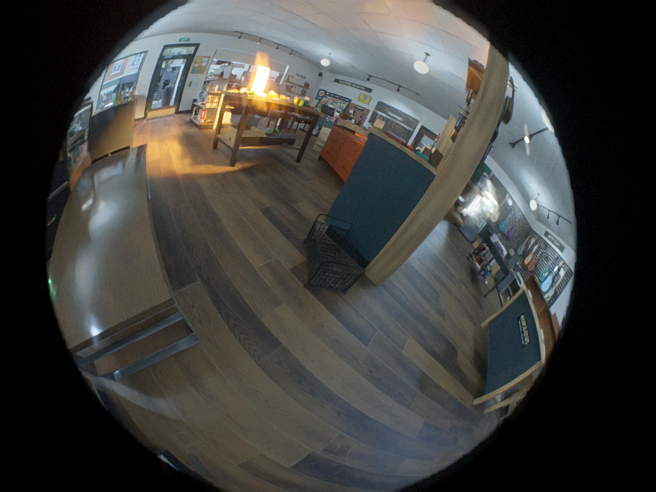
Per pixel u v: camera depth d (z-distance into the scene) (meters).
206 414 0.325
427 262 1.795
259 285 0.895
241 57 3.001
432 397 0.597
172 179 1.190
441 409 0.501
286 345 0.715
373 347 0.839
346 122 3.114
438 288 1.510
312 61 4.271
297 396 0.540
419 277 1.506
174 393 0.323
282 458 0.253
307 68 4.771
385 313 1.051
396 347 0.873
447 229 3.526
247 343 0.654
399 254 1.033
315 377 0.634
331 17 1.033
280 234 1.228
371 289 1.168
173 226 0.899
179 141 1.781
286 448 0.308
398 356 0.826
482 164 0.575
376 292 1.164
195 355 0.506
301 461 0.253
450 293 1.544
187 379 0.407
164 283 0.300
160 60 1.208
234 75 1.950
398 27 0.736
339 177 2.307
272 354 0.659
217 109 2.301
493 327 1.069
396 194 0.956
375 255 1.176
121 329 0.176
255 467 0.169
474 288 1.981
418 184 0.846
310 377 0.628
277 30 1.847
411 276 1.463
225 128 2.738
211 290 0.759
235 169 1.658
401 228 0.979
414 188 0.870
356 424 0.463
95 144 0.568
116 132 0.829
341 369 0.697
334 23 1.237
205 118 2.532
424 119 4.078
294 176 1.993
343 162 2.175
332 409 0.520
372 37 1.381
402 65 2.013
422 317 1.131
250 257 0.998
